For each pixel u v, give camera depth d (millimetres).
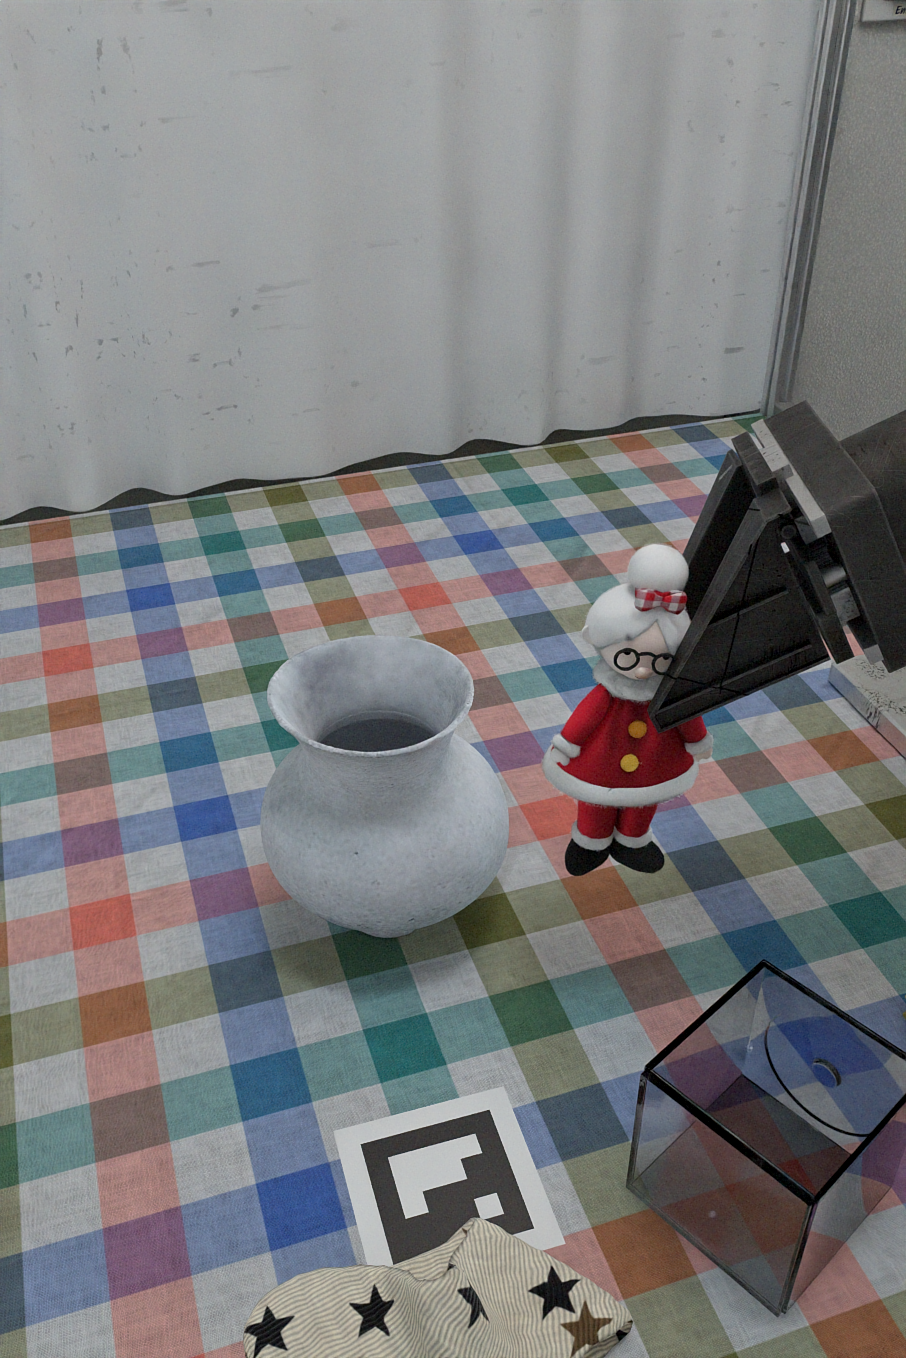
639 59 935
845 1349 453
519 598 874
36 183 846
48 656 817
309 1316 456
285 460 1018
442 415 1043
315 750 528
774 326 1080
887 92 1093
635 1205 499
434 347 1007
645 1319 462
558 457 1058
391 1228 491
